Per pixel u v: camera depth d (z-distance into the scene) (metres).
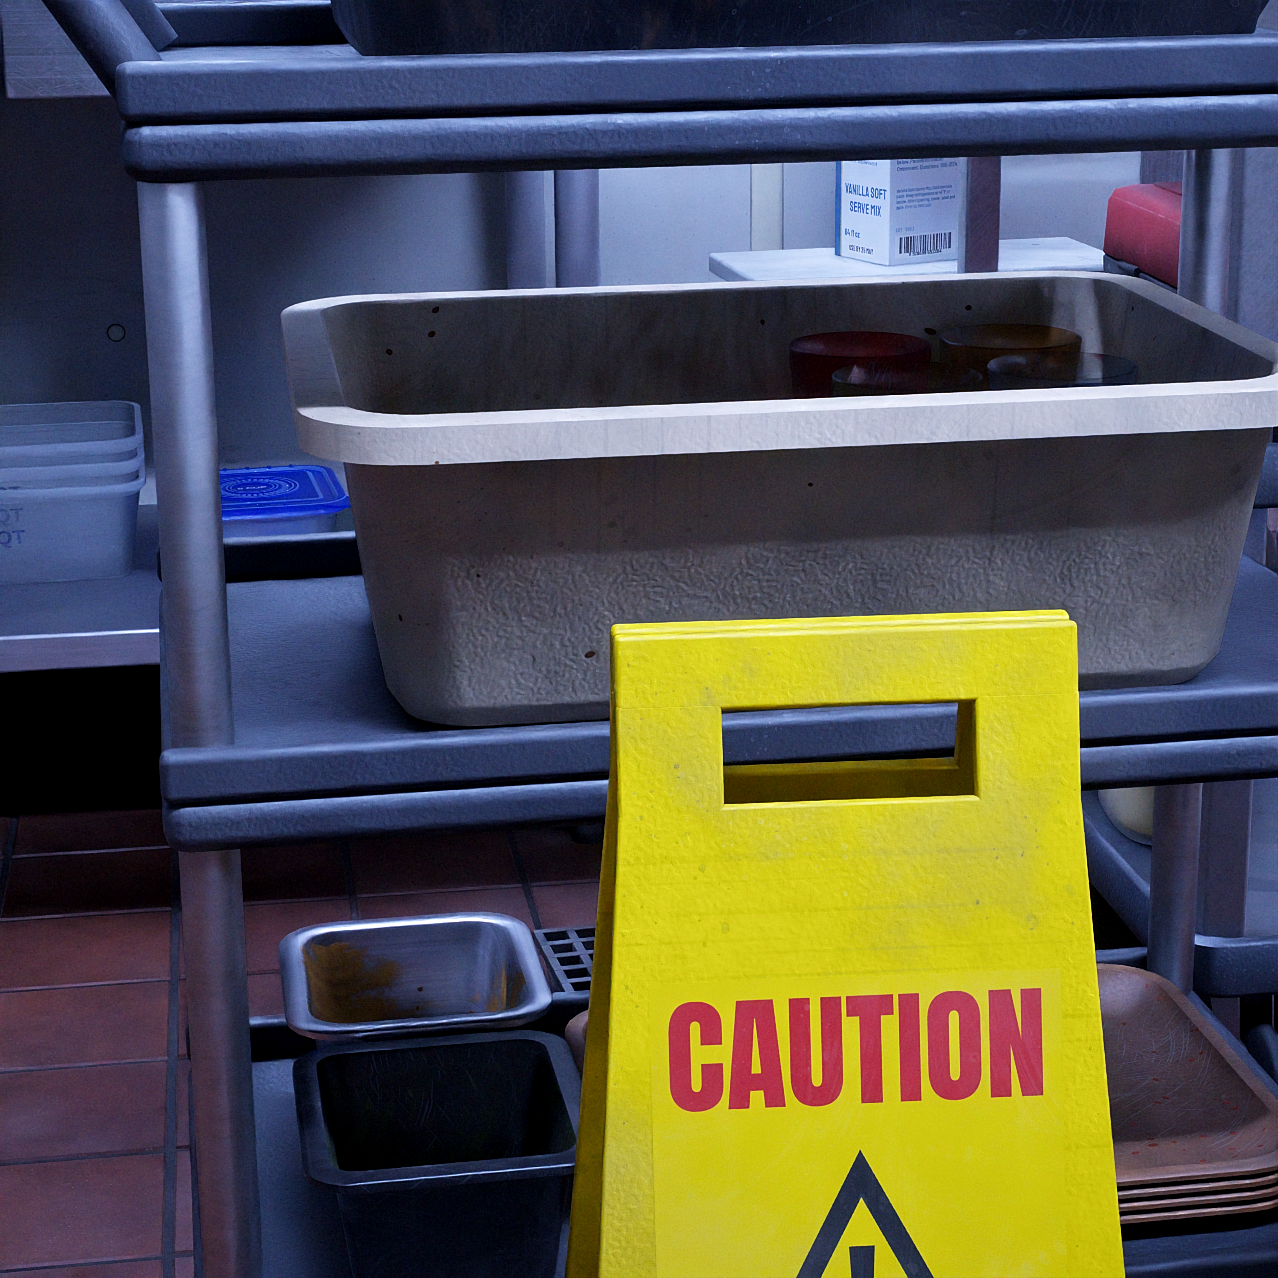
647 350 1.724
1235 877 1.971
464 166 1.296
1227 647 1.590
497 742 1.376
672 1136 1.199
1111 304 1.728
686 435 1.370
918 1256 1.210
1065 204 3.064
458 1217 1.501
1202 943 1.975
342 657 1.589
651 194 2.992
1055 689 1.200
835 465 1.413
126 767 2.877
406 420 1.358
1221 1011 2.045
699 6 1.348
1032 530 1.444
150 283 1.298
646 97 1.298
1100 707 1.425
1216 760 1.444
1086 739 1.429
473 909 2.494
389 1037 1.668
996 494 1.433
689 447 1.372
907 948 1.202
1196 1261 1.530
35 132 2.877
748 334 1.732
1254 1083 1.698
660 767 1.189
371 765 1.367
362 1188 1.466
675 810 1.190
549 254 2.993
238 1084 1.414
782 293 1.731
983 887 1.203
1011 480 1.431
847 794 1.248
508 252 2.916
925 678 1.195
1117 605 1.469
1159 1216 1.592
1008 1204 1.212
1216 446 1.441
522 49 1.340
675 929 1.194
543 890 2.537
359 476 1.401
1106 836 2.257
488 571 1.407
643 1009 1.195
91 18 1.266
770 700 1.191
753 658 1.189
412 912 2.489
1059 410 1.395
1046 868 1.204
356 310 1.690
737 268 2.810
